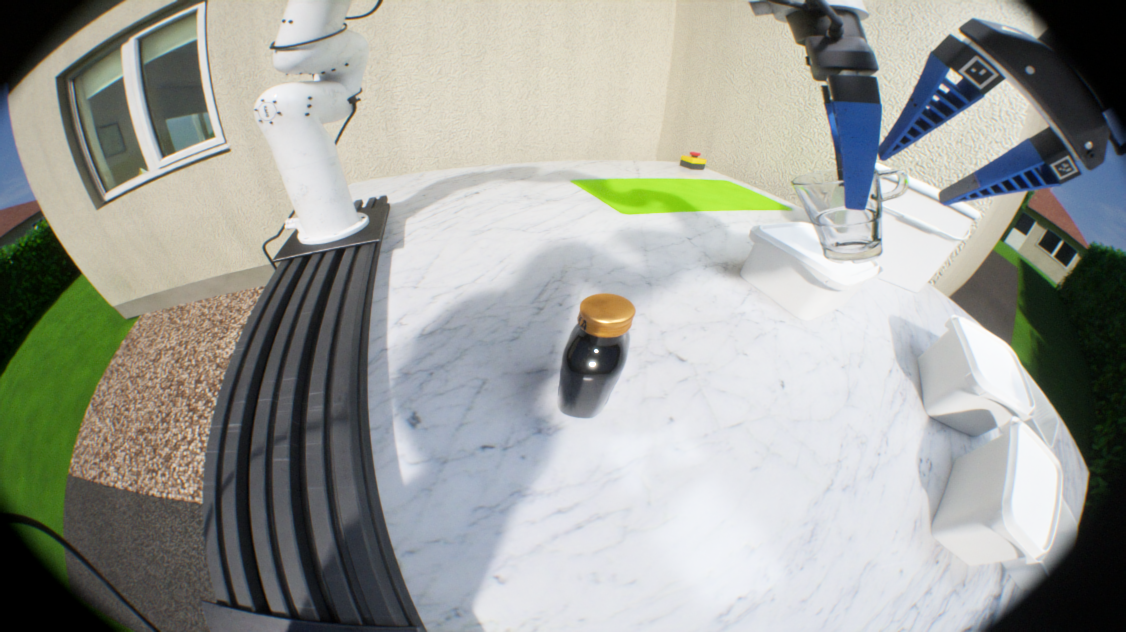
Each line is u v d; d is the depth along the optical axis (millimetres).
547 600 122
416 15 707
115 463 423
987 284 1861
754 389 280
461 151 1309
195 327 1174
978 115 209
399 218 607
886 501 147
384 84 941
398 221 594
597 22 892
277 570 90
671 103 1278
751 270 424
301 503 157
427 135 1198
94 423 509
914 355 300
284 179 353
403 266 454
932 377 238
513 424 254
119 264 922
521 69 1046
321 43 212
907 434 203
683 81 1124
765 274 401
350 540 126
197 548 323
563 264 462
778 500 179
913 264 405
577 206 657
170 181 824
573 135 1382
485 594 125
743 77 835
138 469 466
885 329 348
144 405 719
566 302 391
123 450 495
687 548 155
